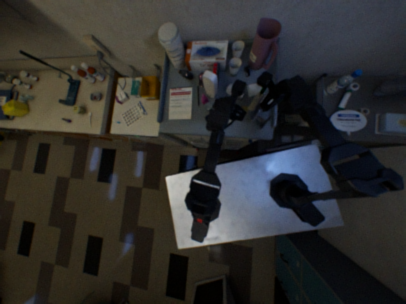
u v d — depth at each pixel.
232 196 0.665
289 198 0.550
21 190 2.087
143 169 1.786
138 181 1.780
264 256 1.447
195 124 0.642
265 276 1.426
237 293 1.452
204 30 0.618
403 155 0.735
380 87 0.636
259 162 0.661
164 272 1.602
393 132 0.632
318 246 1.091
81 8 0.568
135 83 0.898
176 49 0.564
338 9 0.492
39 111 1.000
